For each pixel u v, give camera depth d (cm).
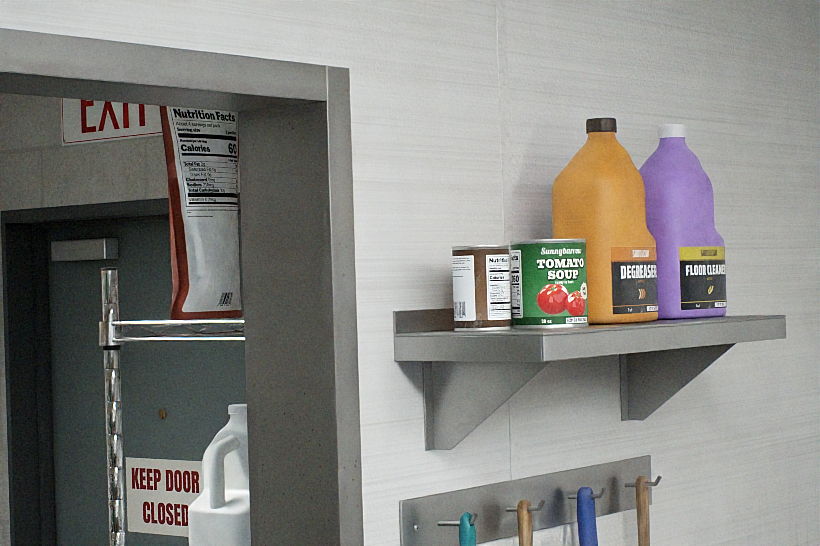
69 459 496.4
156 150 453.6
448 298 245.5
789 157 328.0
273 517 233.0
